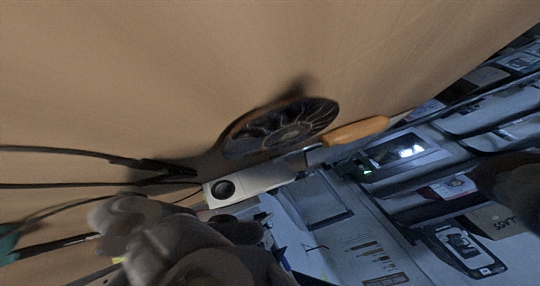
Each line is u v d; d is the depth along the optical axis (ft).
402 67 0.382
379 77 0.388
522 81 4.320
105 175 0.358
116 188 0.450
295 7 0.168
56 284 0.754
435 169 5.244
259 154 0.648
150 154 0.342
